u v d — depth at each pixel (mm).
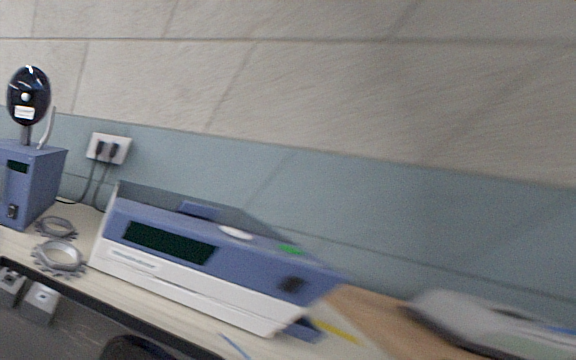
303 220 522
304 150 473
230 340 309
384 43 376
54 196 668
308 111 448
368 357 320
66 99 662
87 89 623
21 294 322
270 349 305
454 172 397
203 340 301
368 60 390
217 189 577
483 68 345
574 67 314
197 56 490
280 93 455
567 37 308
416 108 388
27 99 462
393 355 359
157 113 569
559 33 309
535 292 409
